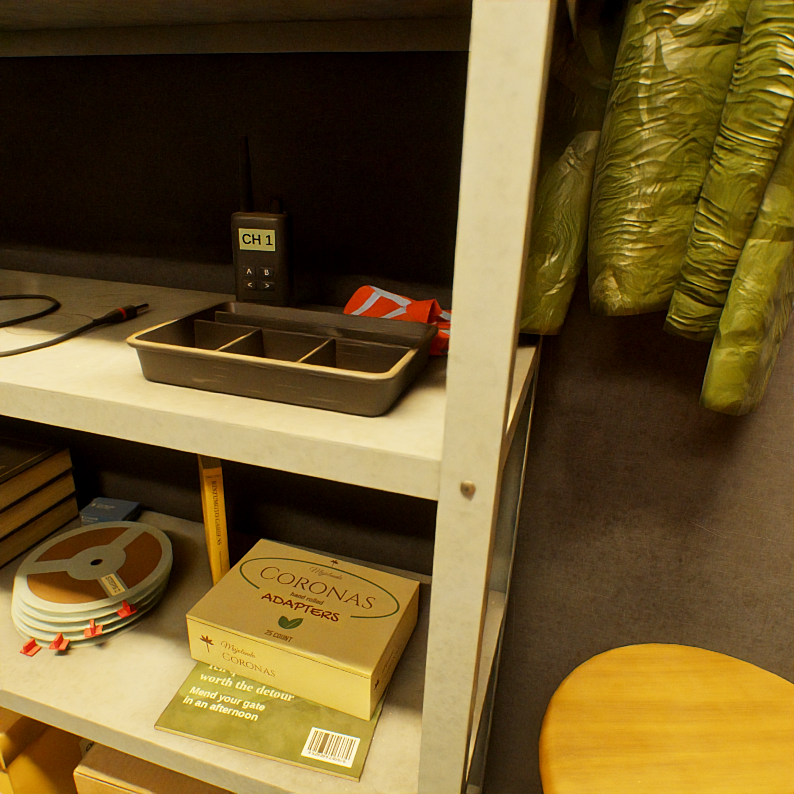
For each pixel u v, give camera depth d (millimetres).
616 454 707
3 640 693
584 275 649
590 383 687
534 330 583
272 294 613
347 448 394
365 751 576
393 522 837
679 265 504
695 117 461
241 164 581
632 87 466
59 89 759
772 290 467
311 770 562
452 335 344
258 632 629
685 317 510
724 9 437
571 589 789
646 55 455
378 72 639
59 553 764
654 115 461
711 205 461
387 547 856
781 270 464
